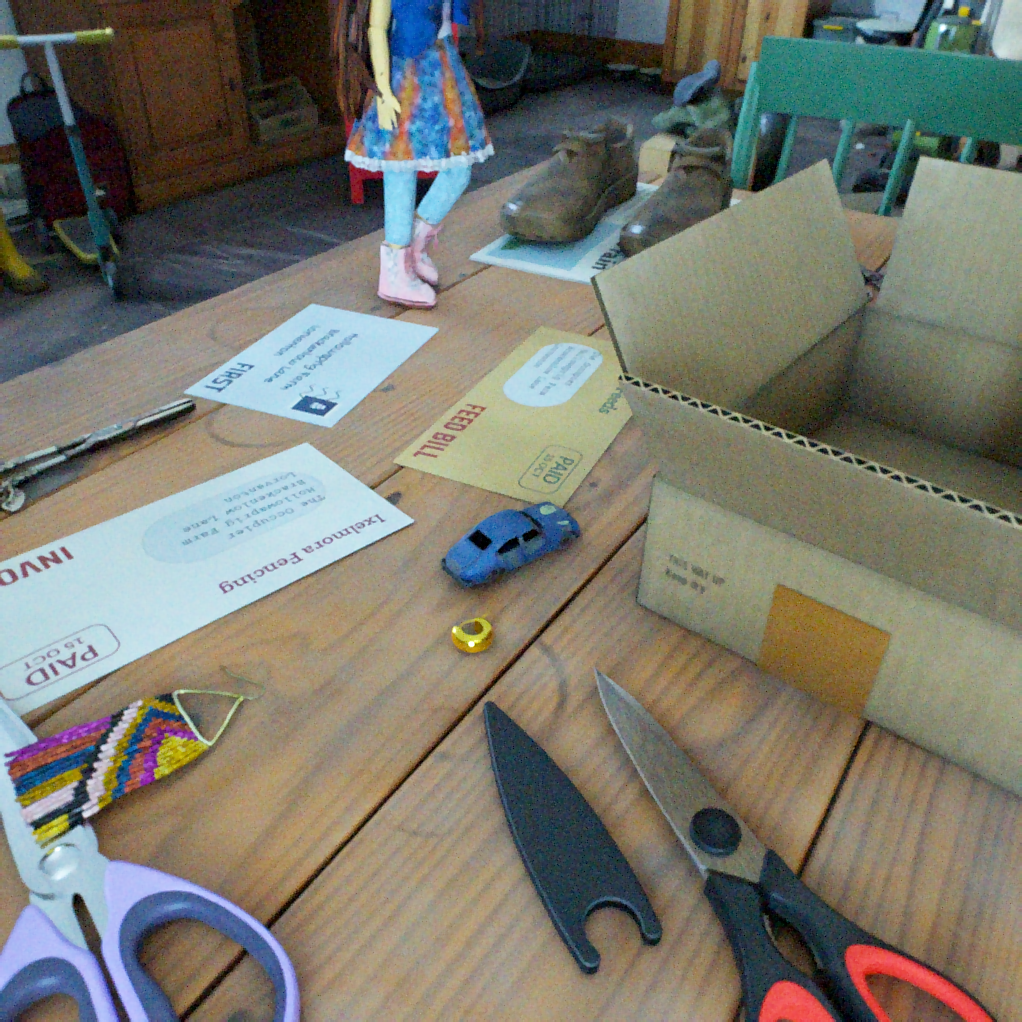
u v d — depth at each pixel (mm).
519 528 451
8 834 327
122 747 360
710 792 344
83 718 380
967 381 535
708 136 900
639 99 4845
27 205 3088
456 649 415
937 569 312
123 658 407
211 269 2785
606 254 809
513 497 514
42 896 310
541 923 310
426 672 403
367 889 319
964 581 308
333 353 657
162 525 486
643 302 395
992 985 296
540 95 4890
